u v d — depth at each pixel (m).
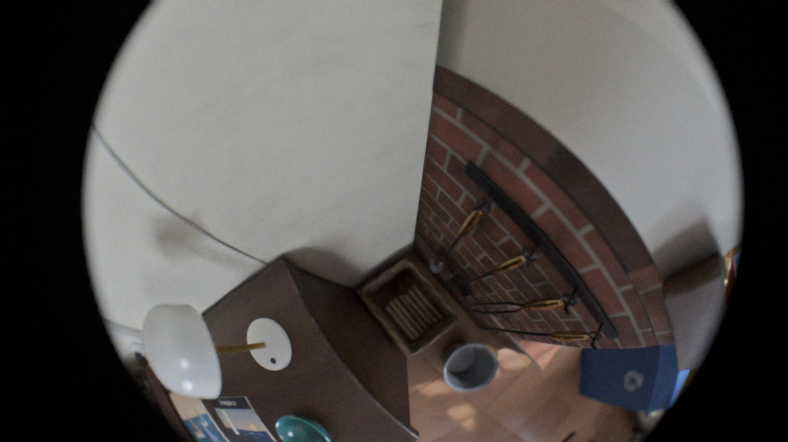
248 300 0.259
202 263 0.176
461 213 0.429
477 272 0.526
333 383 0.207
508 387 0.666
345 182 0.319
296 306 0.272
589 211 0.165
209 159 0.122
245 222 0.214
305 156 0.224
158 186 0.073
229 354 0.184
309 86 0.159
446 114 0.291
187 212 0.123
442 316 0.911
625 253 0.128
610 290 0.159
